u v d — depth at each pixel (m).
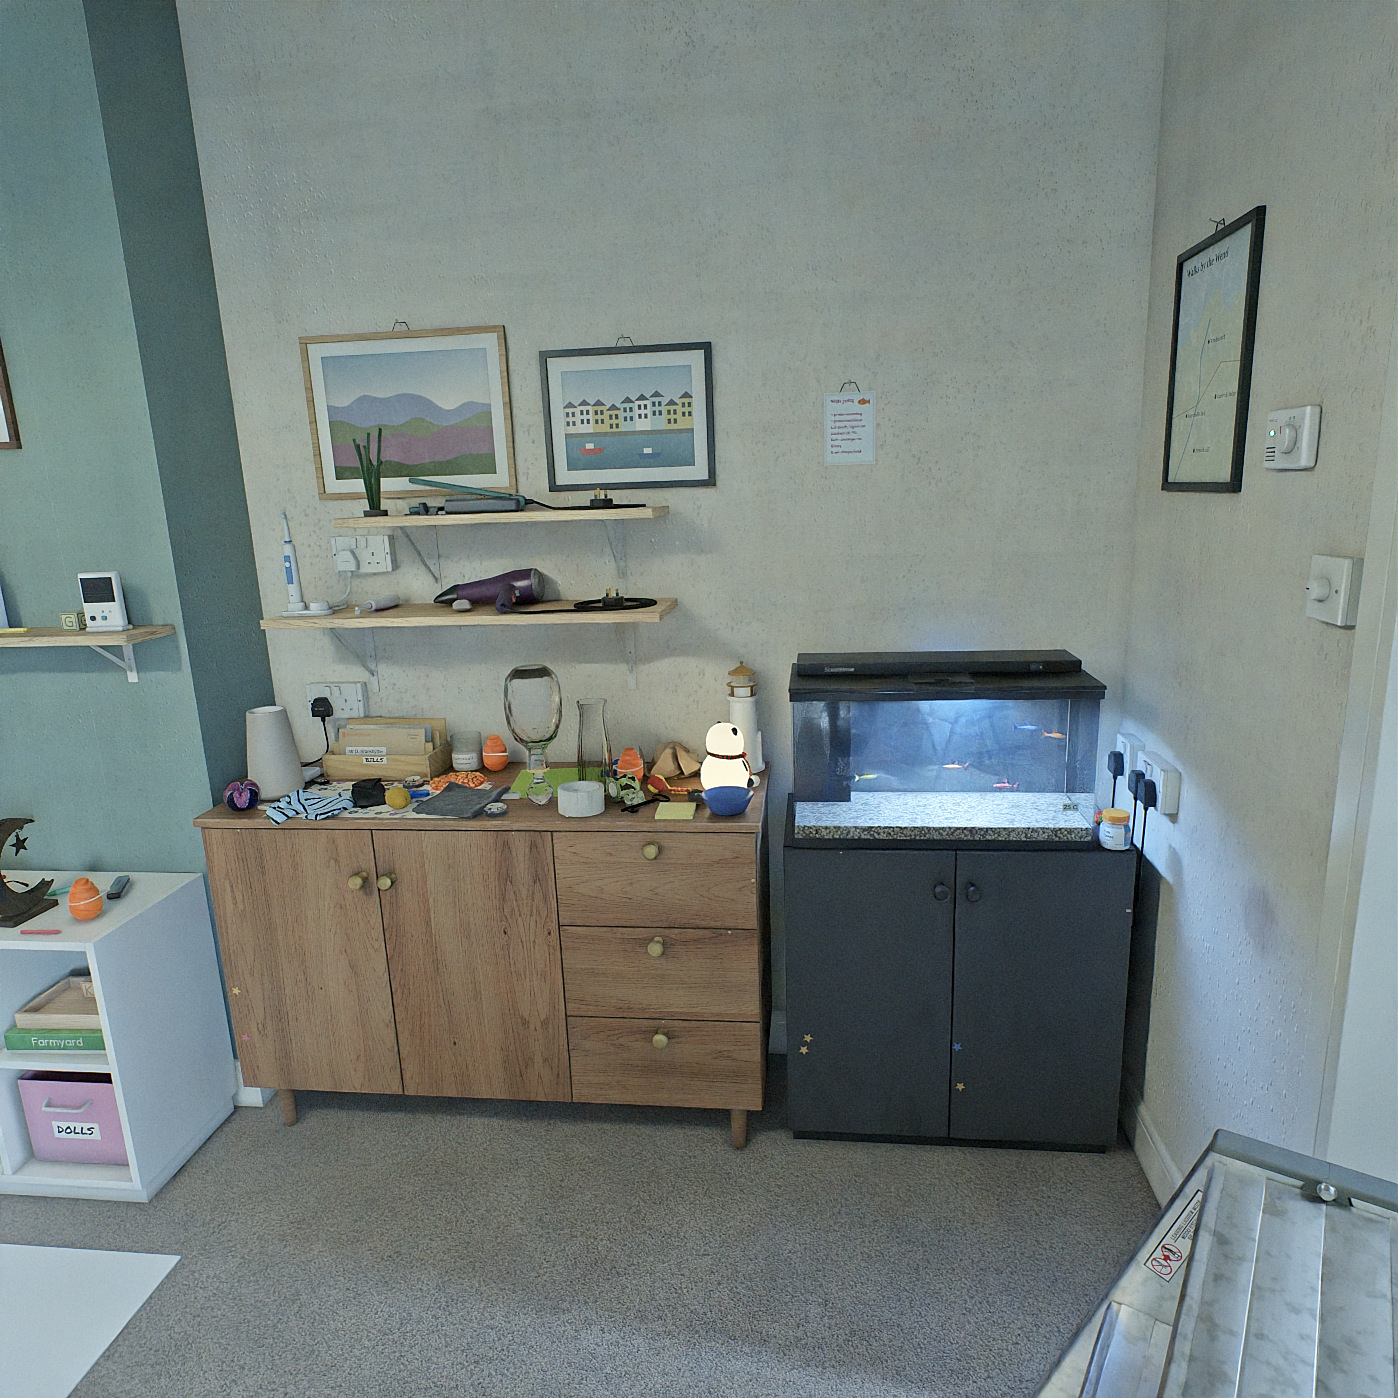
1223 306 1.575
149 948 1.994
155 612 2.050
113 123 1.858
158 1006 2.019
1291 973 1.382
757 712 2.253
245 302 2.172
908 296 2.005
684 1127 2.173
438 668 2.322
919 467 2.082
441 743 2.314
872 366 2.046
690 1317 1.676
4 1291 1.779
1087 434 2.026
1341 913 1.219
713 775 2.011
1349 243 1.216
